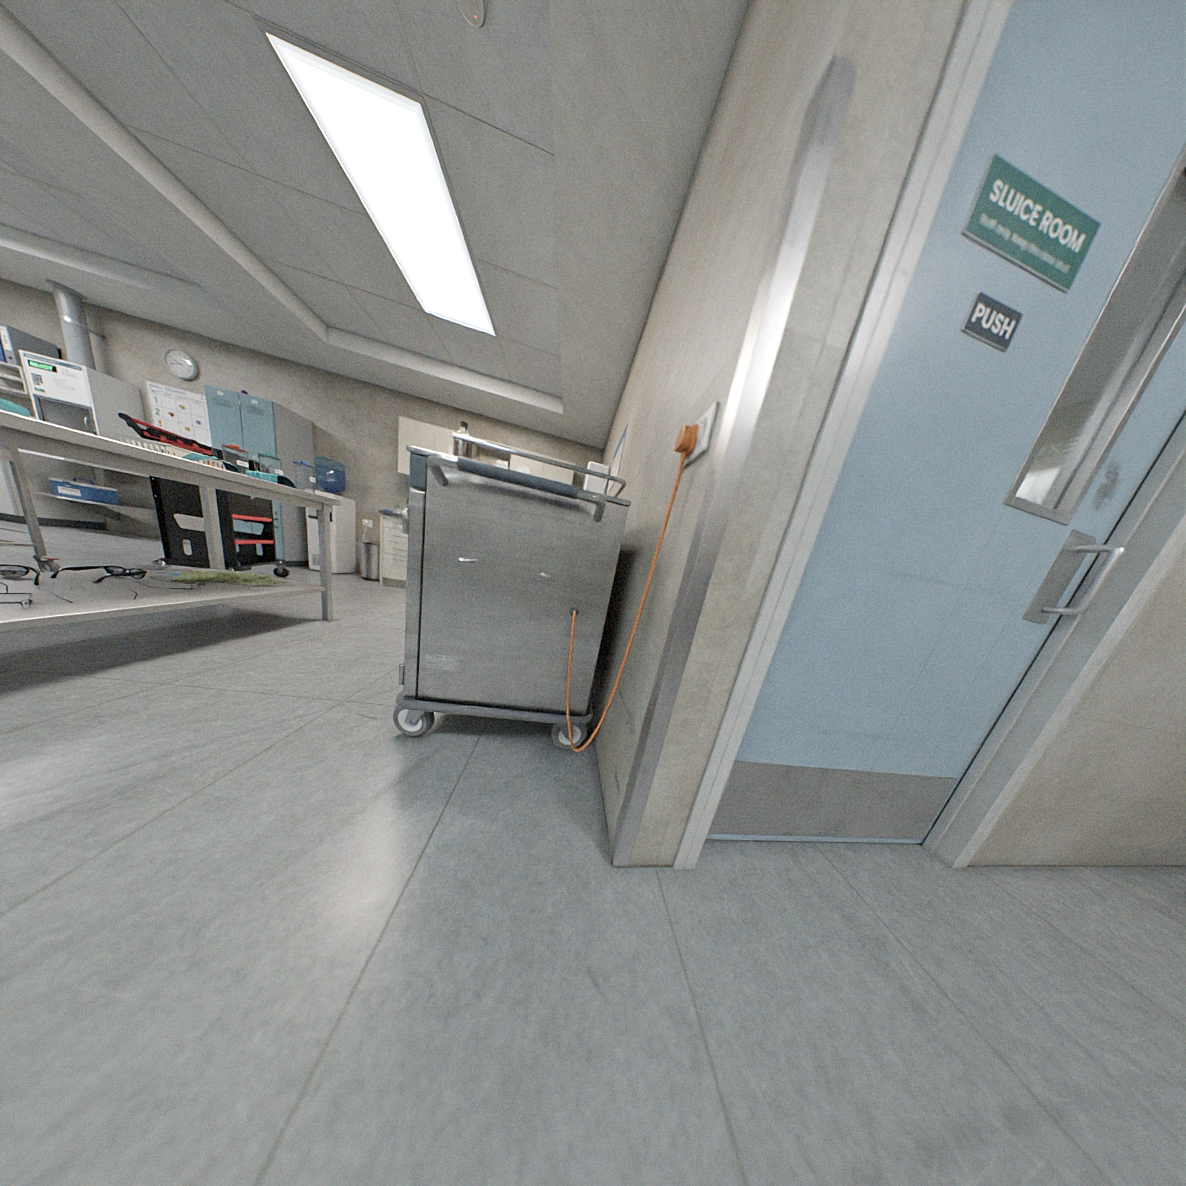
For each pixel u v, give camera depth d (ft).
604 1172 1.074
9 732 2.278
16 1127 0.956
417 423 9.905
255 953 1.423
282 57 3.451
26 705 2.550
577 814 2.579
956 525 2.048
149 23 3.403
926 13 1.143
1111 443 2.034
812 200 1.249
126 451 2.909
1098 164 1.559
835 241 1.307
